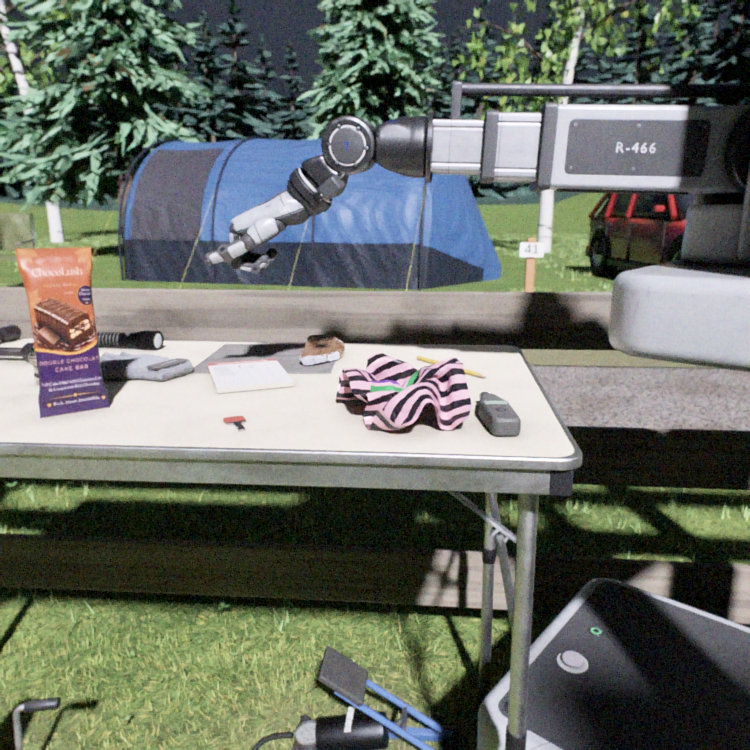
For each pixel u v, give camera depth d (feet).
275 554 4.644
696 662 3.305
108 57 39.104
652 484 4.252
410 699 4.204
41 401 2.457
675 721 2.931
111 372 3.013
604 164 2.423
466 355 3.544
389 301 4.104
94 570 4.814
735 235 2.390
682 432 4.149
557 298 4.004
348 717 3.724
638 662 3.301
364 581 4.633
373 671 4.459
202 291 4.202
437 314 4.097
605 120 2.386
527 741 2.826
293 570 4.663
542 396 2.743
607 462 4.242
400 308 4.109
